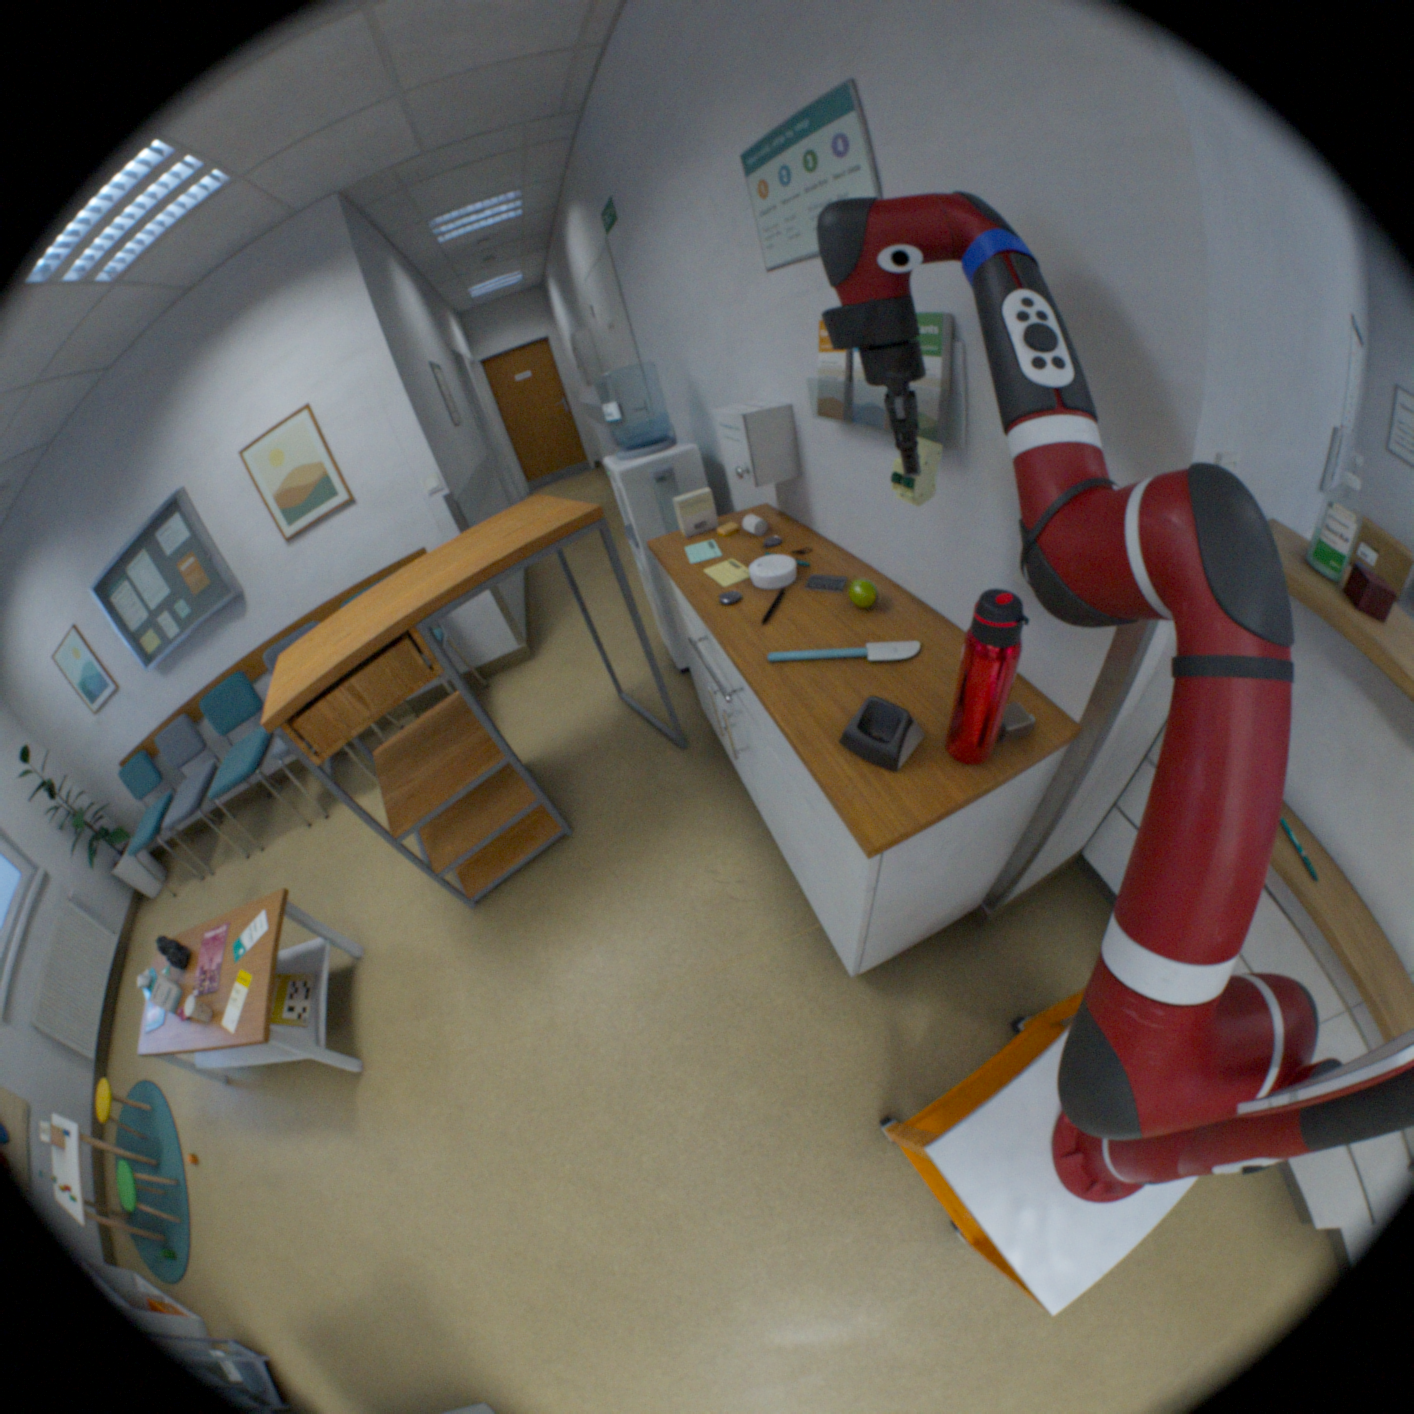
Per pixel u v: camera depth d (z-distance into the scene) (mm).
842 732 710
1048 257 288
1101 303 275
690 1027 1136
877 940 914
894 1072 946
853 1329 474
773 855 1466
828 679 798
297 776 2366
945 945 1144
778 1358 439
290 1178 750
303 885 1723
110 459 825
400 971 1366
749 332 993
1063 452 288
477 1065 1111
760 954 1250
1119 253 212
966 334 475
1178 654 198
